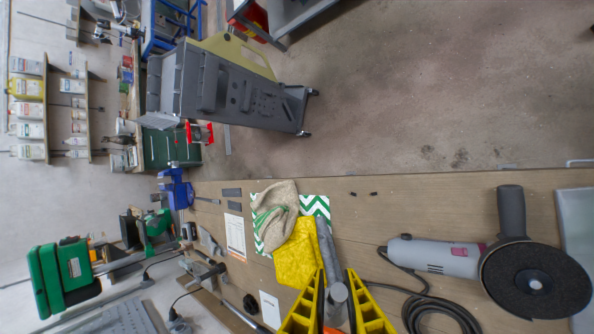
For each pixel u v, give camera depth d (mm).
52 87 1884
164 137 2380
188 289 1036
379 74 1162
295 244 492
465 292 313
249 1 1032
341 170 1388
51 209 1862
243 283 778
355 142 1303
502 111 812
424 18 972
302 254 470
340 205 465
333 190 475
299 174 1643
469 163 916
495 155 845
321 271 98
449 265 281
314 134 1513
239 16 1179
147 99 1109
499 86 808
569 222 219
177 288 1108
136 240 1666
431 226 344
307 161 1578
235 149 2233
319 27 1401
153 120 923
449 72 932
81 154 1999
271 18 1456
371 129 1226
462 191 310
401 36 1058
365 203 425
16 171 1647
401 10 1040
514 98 778
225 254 851
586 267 208
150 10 1883
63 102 1969
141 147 2116
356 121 1286
